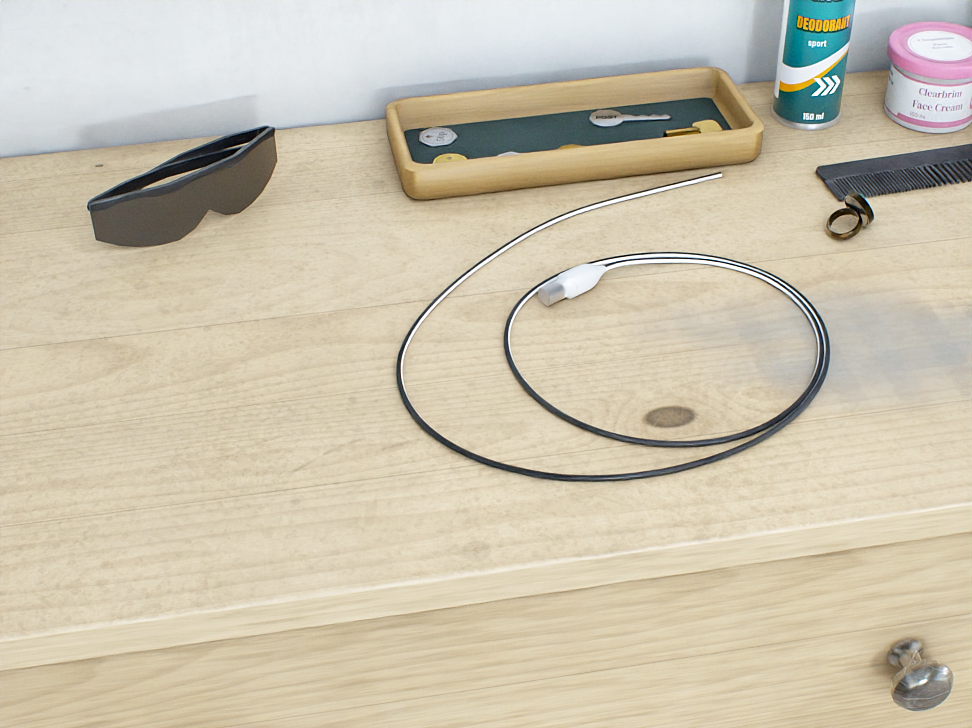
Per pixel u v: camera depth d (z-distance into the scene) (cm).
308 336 85.1
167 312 87.1
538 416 79.3
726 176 98.0
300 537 72.5
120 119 101.6
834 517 73.1
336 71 102.3
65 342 84.9
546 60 104.7
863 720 84.6
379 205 95.8
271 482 75.6
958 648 82.0
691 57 106.6
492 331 85.2
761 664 79.7
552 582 71.8
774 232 92.8
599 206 95.1
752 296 87.5
